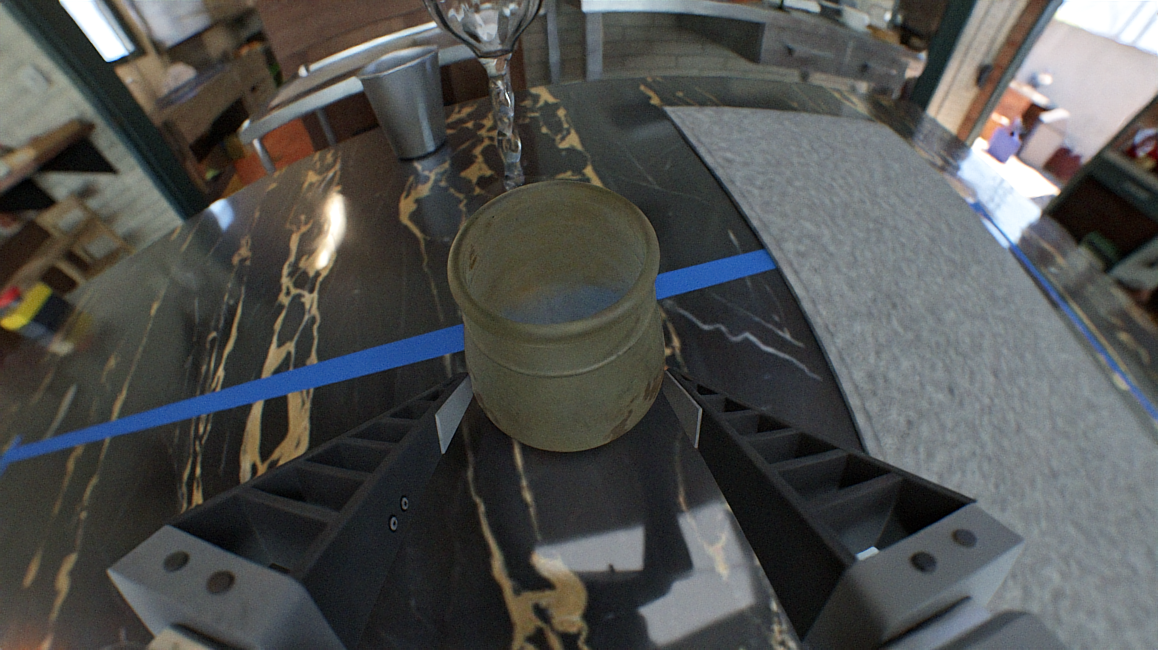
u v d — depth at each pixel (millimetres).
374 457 81
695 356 198
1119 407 122
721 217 260
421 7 844
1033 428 134
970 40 1227
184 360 201
